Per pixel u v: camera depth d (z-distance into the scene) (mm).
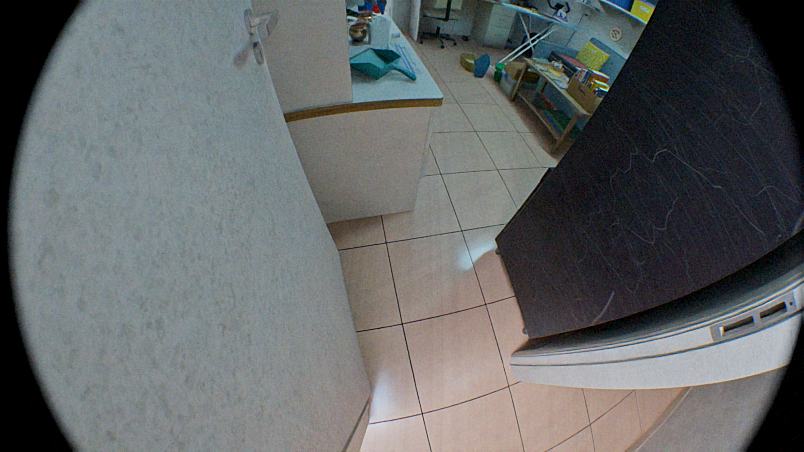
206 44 150
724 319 177
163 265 100
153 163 98
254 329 197
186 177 135
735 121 150
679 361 253
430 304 1131
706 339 206
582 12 1812
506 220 1405
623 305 498
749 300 135
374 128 824
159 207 103
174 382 79
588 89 1278
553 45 1926
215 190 179
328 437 264
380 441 805
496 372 984
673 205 337
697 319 245
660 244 382
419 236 1306
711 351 186
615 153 475
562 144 1695
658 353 315
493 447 803
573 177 646
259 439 128
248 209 250
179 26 100
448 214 1390
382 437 815
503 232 1135
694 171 272
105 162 58
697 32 149
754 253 148
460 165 1596
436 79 2213
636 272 456
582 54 1895
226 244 186
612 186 507
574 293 699
